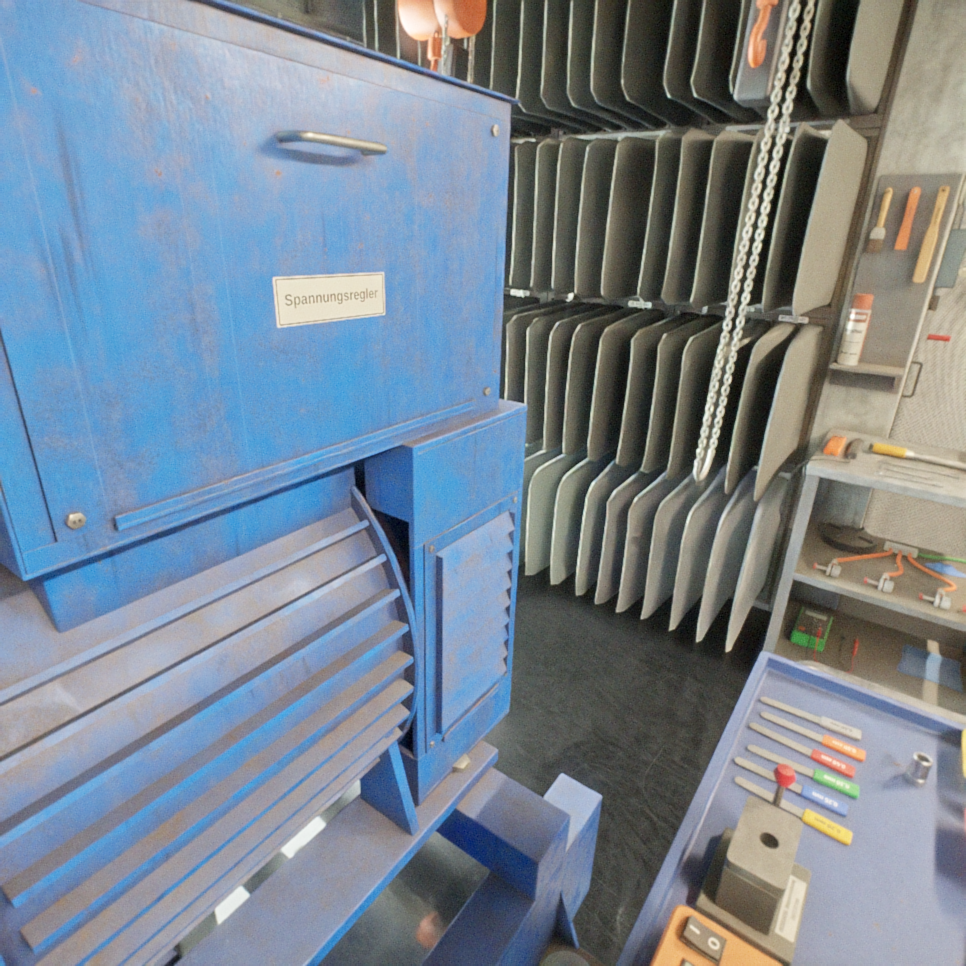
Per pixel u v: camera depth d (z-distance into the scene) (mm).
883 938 596
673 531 2390
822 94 1779
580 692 2162
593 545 2572
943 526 2877
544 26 1950
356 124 657
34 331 465
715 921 599
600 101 1969
